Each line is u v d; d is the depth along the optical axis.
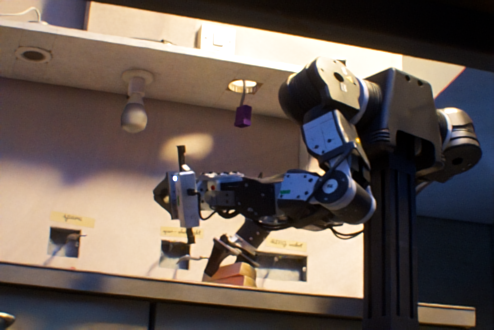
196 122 2.424
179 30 2.373
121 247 2.250
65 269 1.678
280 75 2.267
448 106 5.116
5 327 1.629
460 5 0.578
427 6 0.570
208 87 2.337
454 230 6.913
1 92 2.289
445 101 5.058
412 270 1.576
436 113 1.683
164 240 2.294
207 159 2.398
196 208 1.547
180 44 2.361
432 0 0.574
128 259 2.246
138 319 1.709
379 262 1.566
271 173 2.439
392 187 1.600
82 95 2.352
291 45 2.591
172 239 2.297
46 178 2.251
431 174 1.769
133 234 2.271
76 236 2.114
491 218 6.898
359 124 1.603
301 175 1.475
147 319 1.714
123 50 2.163
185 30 2.379
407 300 1.548
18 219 2.195
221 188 1.564
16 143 2.257
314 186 1.447
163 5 0.529
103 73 2.274
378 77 1.653
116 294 1.698
